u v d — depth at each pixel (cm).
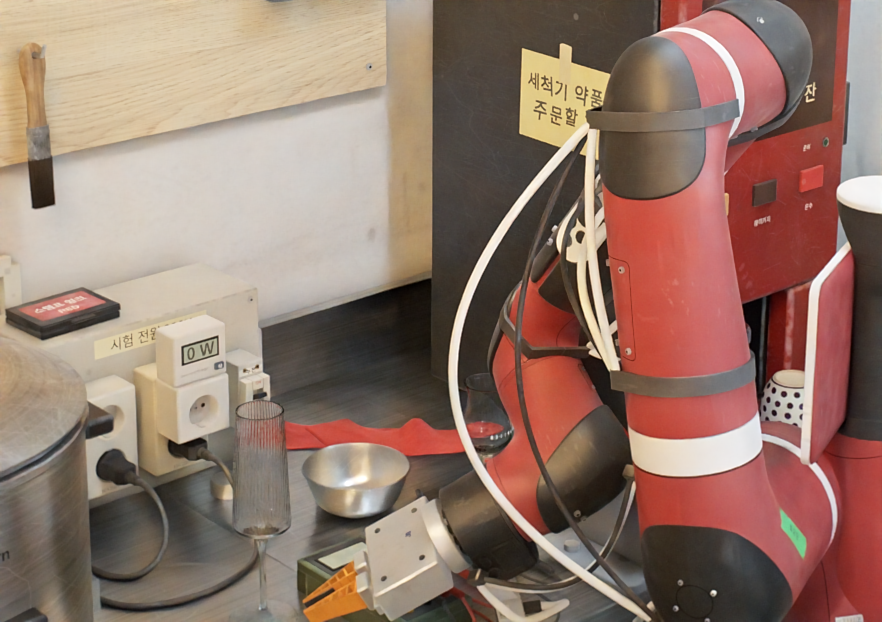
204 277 245.2
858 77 260.3
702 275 159.8
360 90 263.3
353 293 271.9
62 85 233.0
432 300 264.2
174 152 247.7
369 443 238.3
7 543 175.6
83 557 187.7
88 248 242.1
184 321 229.5
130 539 225.5
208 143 250.8
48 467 178.1
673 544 164.7
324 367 268.2
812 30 238.6
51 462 178.5
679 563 164.9
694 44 161.8
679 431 162.0
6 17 226.4
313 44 256.5
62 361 195.3
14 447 175.9
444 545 187.2
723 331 161.2
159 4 239.7
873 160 260.8
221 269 256.1
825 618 182.8
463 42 251.0
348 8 259.1
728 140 167.6
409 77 270.9
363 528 228.6
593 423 187.1
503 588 187.4
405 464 234.4
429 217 278.5
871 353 175.9
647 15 226.8
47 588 180.9
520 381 167.3
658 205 159.5
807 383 169.3
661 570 166.5
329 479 236.8
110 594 213.8
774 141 238.1
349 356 270.8
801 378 239.4
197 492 236.8
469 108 252.2
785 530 168.2
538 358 191.7
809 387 169.3
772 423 184.1
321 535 226.9
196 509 232.7
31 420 179.7
